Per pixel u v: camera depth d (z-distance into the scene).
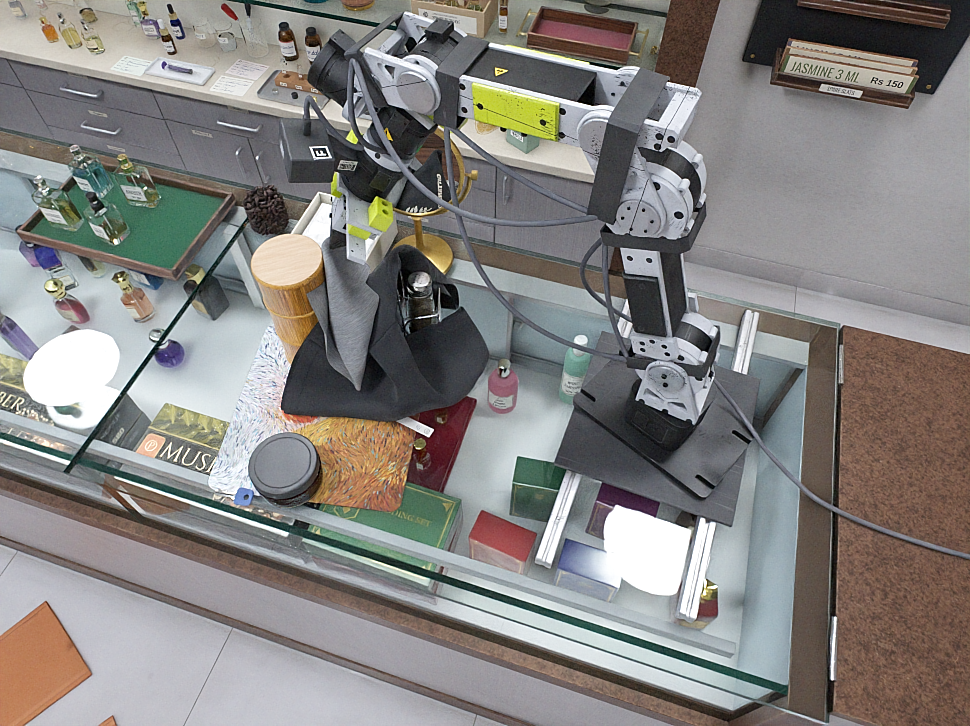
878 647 0.789
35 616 1.636
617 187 0.616
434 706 1.535
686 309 0.787
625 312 1.038
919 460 0.923
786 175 1.927
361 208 0.769
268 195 1.120
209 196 1.199
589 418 0.927
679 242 0.643
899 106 1.563
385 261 0.915
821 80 1.571
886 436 0.944
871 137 1.767
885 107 1.696
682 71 1.497
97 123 2.282
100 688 1.553
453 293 1.054
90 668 1.577
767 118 1.812
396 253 0.893
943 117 1.672
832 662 0.776
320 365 0.948
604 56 1.544
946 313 2.127
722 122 1.860
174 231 1.151
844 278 2.145
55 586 1.682
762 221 2.074
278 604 1.232
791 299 2.200
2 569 1.705
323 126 0.737
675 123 0.569
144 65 2.043
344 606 1.043
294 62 2.054
